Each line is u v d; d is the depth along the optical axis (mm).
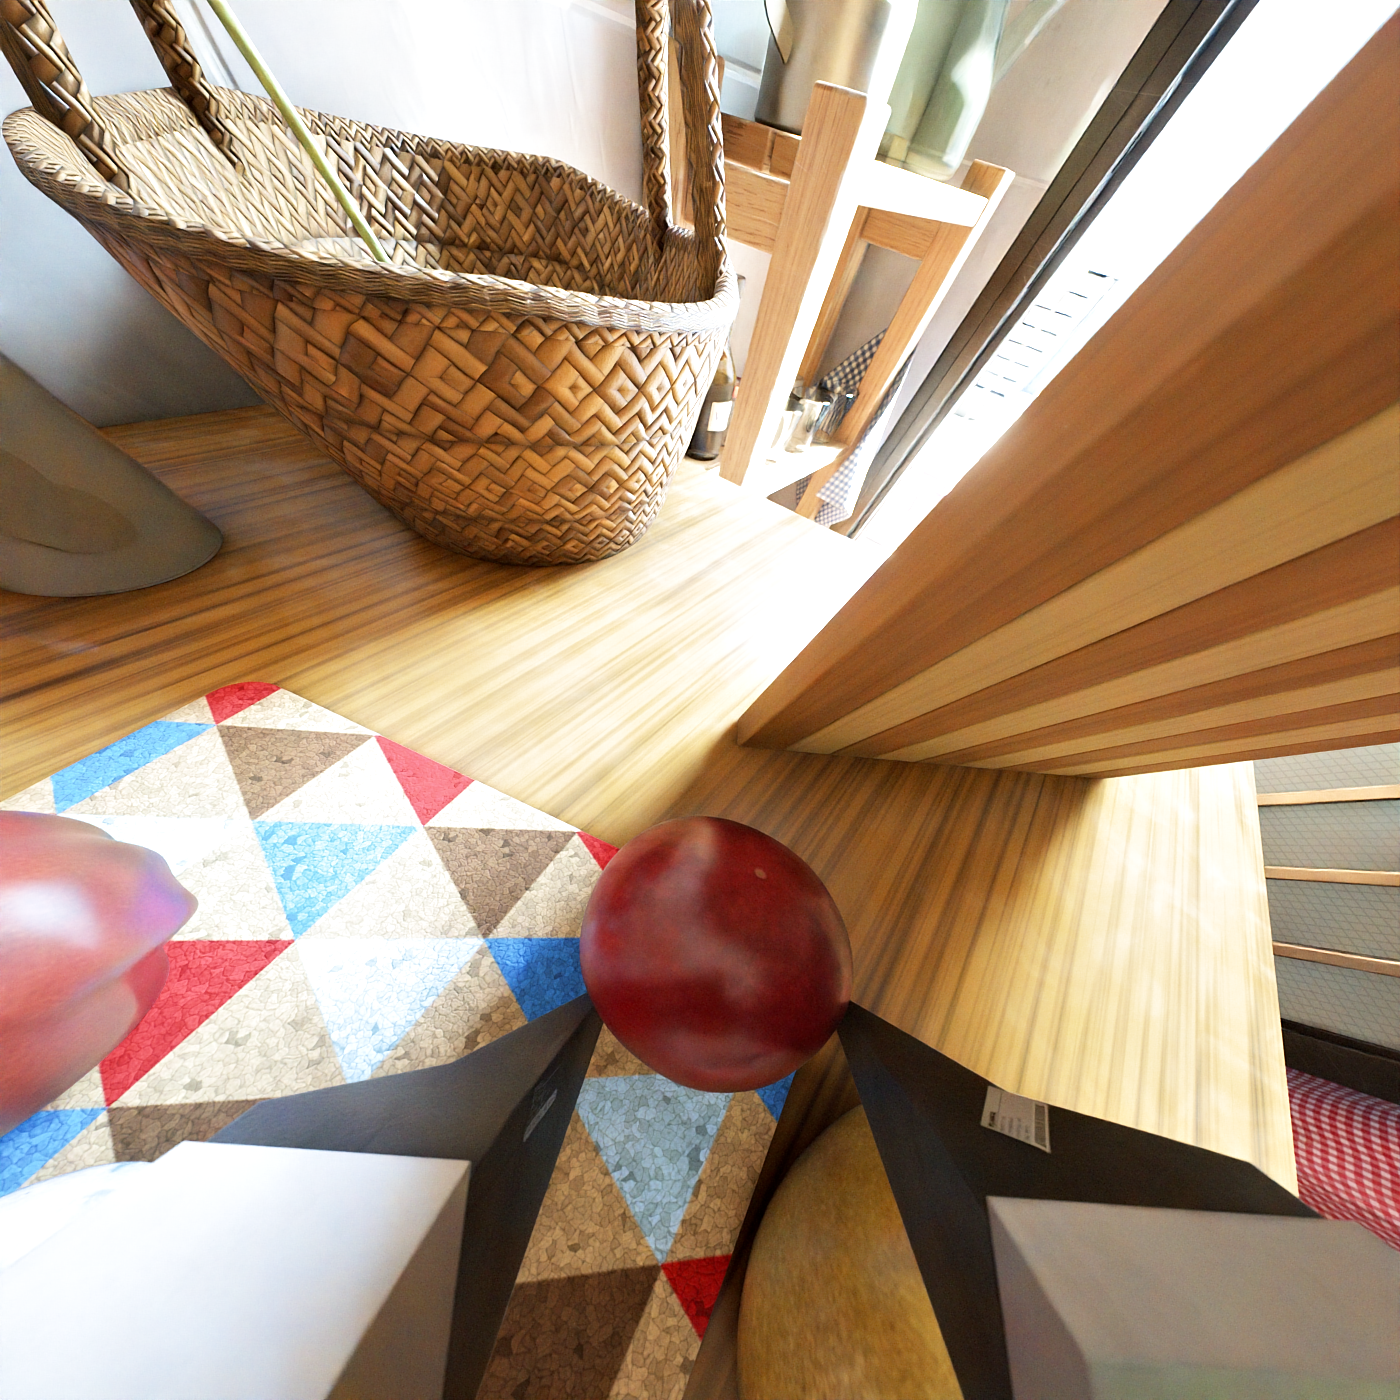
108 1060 86
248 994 95
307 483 201
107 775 115
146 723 127
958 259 428
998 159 435
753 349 338
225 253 74
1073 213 439
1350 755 559
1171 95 383
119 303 182
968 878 147
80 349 183
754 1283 77
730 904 75
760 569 229
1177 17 341
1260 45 2009
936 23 370
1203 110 2196
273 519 184
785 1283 73
